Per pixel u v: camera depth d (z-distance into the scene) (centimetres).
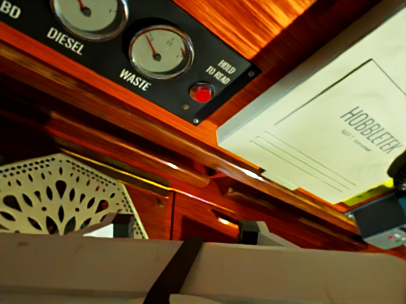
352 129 31.7
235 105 32.5
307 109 29.1
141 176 52.1
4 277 11.4
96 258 12.8
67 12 23.7
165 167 53.9
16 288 11.0
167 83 29.3
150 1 23.5
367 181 39.5
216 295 11.2
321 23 26.2
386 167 37.4
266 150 33.5
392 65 26.1
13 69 26.5
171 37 25.7
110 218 18.5
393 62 25.9
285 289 11.8
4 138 40.8
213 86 29.9
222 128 32.9
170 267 10.9
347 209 52.1
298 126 30.8
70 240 14.0
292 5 24.8
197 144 35.7
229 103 32.2
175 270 10.7
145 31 24.6
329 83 27.1
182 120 33.7
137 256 13.1
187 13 24.5
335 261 13.9
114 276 11.8
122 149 49.5
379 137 32.9
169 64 27.7
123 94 30.5
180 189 56.6
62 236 14.4
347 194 42.1
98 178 39.3
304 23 26.1
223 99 31.3
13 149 41.1
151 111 32.4
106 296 11.2
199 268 12.6
